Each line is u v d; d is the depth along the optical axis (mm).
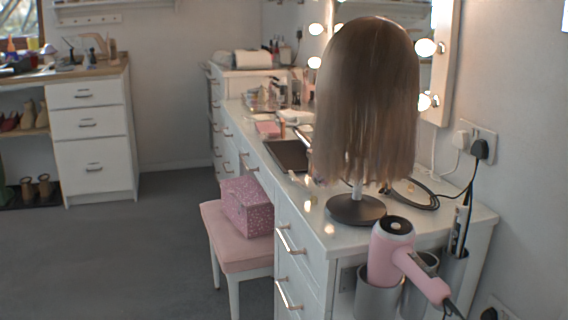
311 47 2092
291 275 1142
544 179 800
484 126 976
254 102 1930
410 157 844
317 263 921
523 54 820
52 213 2455
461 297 1025
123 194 2662
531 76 807
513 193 896
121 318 1613
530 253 848
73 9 2564
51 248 2078
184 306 1712
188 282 1873
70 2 2464
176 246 2163
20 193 2693
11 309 1588
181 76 2974
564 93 726
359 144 809
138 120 2995
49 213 2453
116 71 2283
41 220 2362
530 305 846
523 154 856
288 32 2429
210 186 2900
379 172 817
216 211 1588
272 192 1251
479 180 1012
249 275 1391
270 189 1284
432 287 623
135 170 2770
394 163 817
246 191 1462
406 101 785
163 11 2771
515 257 896
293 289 1135
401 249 717
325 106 819
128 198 2681
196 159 3229
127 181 2558
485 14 916
